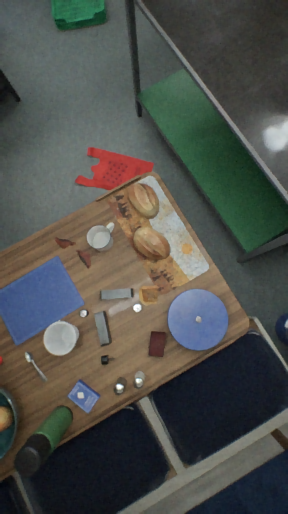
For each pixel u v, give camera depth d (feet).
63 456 3.786
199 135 5.410
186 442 3.756
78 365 3.139
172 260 3.302
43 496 3.708
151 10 3.468
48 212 6.045
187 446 3.748
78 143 6.309
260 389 3.836
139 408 3.944
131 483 3.695
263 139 3.104
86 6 6.919
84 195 6.081
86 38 6.801
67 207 6.048
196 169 5.288
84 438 3.816
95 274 3.315
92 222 3.431
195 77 3.343
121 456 3.755
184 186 6.027
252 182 5.198
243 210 5.110
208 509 3.070
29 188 6.162
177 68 6.552
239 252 5.727
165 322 3.185
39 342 3.201
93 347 3.168
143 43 6.711
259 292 5.569
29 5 7.044
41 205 6.080
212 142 5.373
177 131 5.444
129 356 3.135
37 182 6.179
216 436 3.755
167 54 6.630
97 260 3.344
